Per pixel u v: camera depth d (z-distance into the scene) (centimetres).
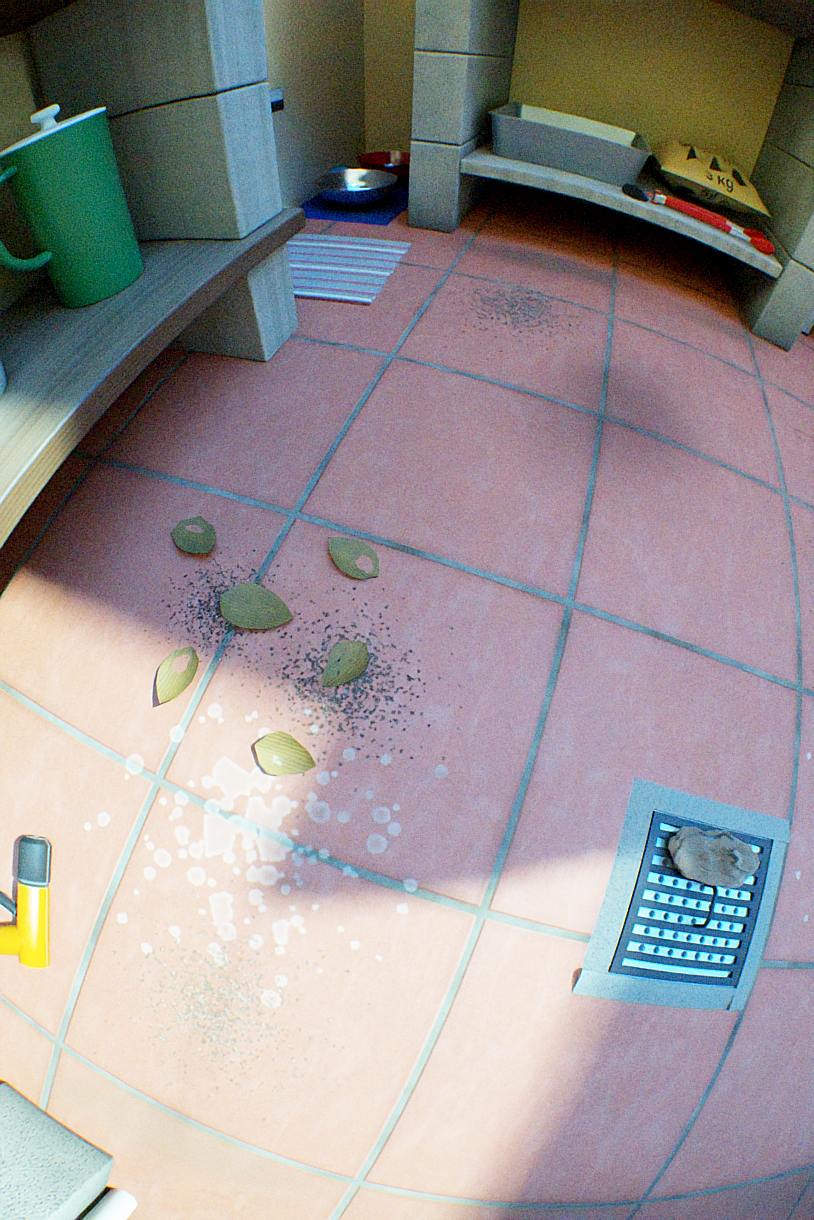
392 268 73.7
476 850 37.0
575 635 45.3
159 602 46.2
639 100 65.7
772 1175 16.1
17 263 30.1
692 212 61.9
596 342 66.5
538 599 46.8
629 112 70.2
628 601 46.9
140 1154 22.0
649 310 73.0
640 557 49.2
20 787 37.6
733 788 38.5
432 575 47.8
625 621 45.9
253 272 49.6
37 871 32.1
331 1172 23.3
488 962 32.9
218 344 61.1
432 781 39.5
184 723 41.1
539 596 47.0
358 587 47.1
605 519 51.2
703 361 66.9
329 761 40.1
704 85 52.9
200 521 50.2
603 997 31.0
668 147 63.5
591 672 43.7
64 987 29.7
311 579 47.5
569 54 60.8
